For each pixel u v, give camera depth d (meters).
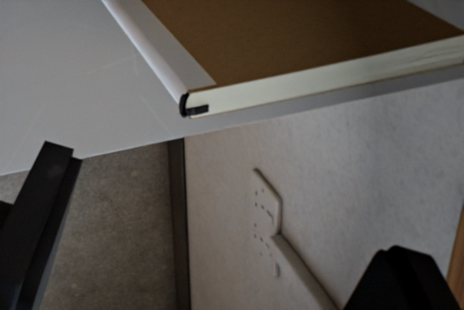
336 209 0.771
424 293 0.094
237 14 0.244
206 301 1.447
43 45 0.336
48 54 0.339
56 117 0.358
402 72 0.208
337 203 0.765
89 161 1.463
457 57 0.209
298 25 0.228
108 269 1.631
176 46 0.228
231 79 0.203
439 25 0.212
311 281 0.861
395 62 0.206
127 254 1.617
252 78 0.202
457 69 0.383
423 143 0.586
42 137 0.363
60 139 0.365
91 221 1.548
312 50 0.211
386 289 0.101
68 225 1.544
